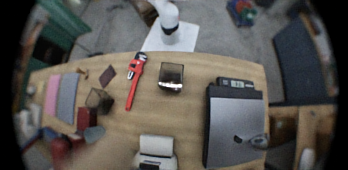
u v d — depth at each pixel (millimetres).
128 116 324
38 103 332
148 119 322
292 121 531
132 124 319
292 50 917
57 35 940
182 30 582
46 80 360
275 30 1494
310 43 540
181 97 333
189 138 312
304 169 154
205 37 1380
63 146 154
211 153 257
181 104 329
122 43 1382
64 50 1238
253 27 1459
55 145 142
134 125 319
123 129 316
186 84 339
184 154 303
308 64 643
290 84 1044
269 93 1235
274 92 1236
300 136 217
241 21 1274
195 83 340
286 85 1139
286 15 1710
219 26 1426
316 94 537
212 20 1448
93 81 346
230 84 306
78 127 271
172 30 451
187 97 333
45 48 907
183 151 305
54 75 352
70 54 1411
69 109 311
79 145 214
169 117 323
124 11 1526
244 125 268
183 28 596
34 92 325
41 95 342
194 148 306
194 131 315
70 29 753
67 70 362
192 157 301
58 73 362
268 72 1295
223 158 253
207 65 350
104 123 319
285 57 1104
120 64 355
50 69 373
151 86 339
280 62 1281
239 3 1174
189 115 323
